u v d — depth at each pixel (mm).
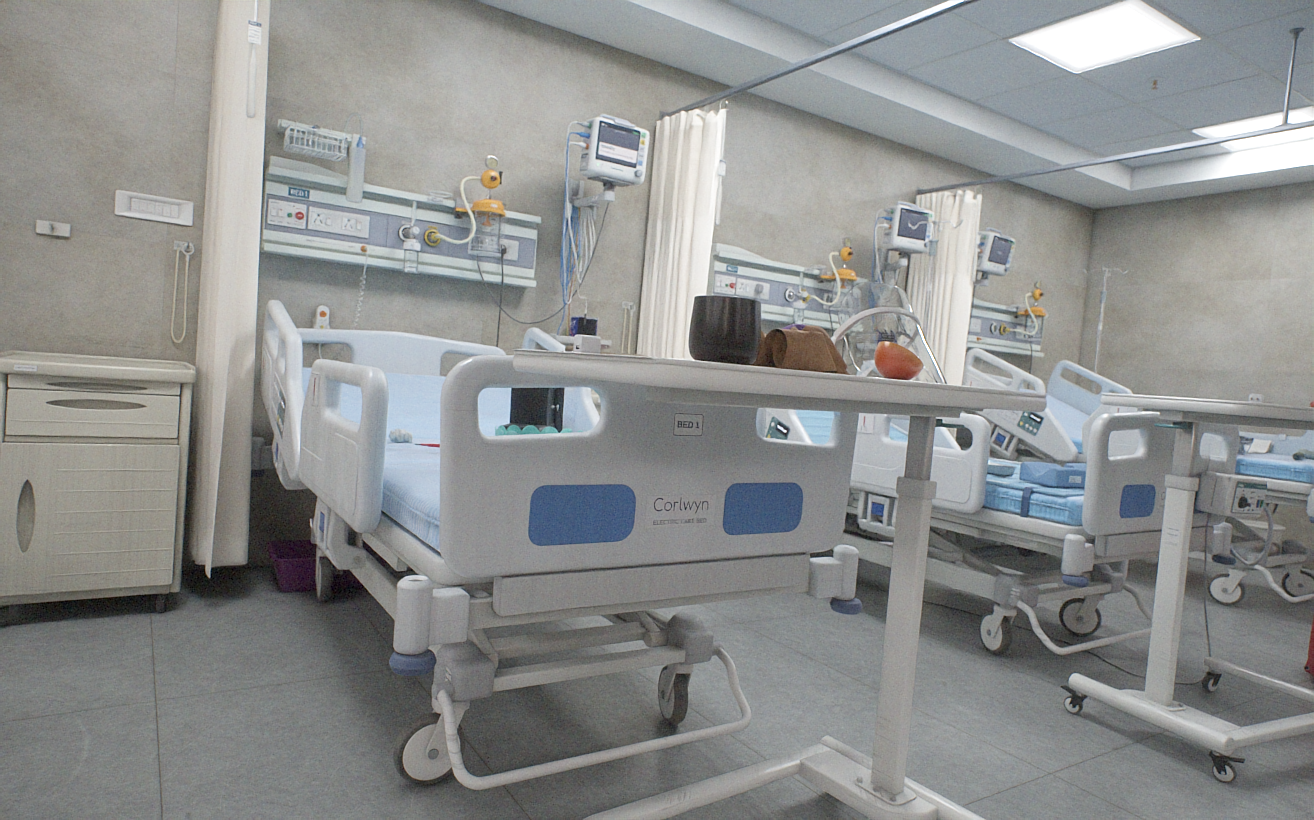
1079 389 5237
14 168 2648
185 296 2914
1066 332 6079
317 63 3114
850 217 4741
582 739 1919
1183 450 2136
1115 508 2432
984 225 5437
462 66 3422
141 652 2220
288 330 2430
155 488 2480
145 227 2852
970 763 1954
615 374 987
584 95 3743
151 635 2349
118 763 1648
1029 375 4501
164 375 2482
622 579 1476
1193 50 3692
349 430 1660
